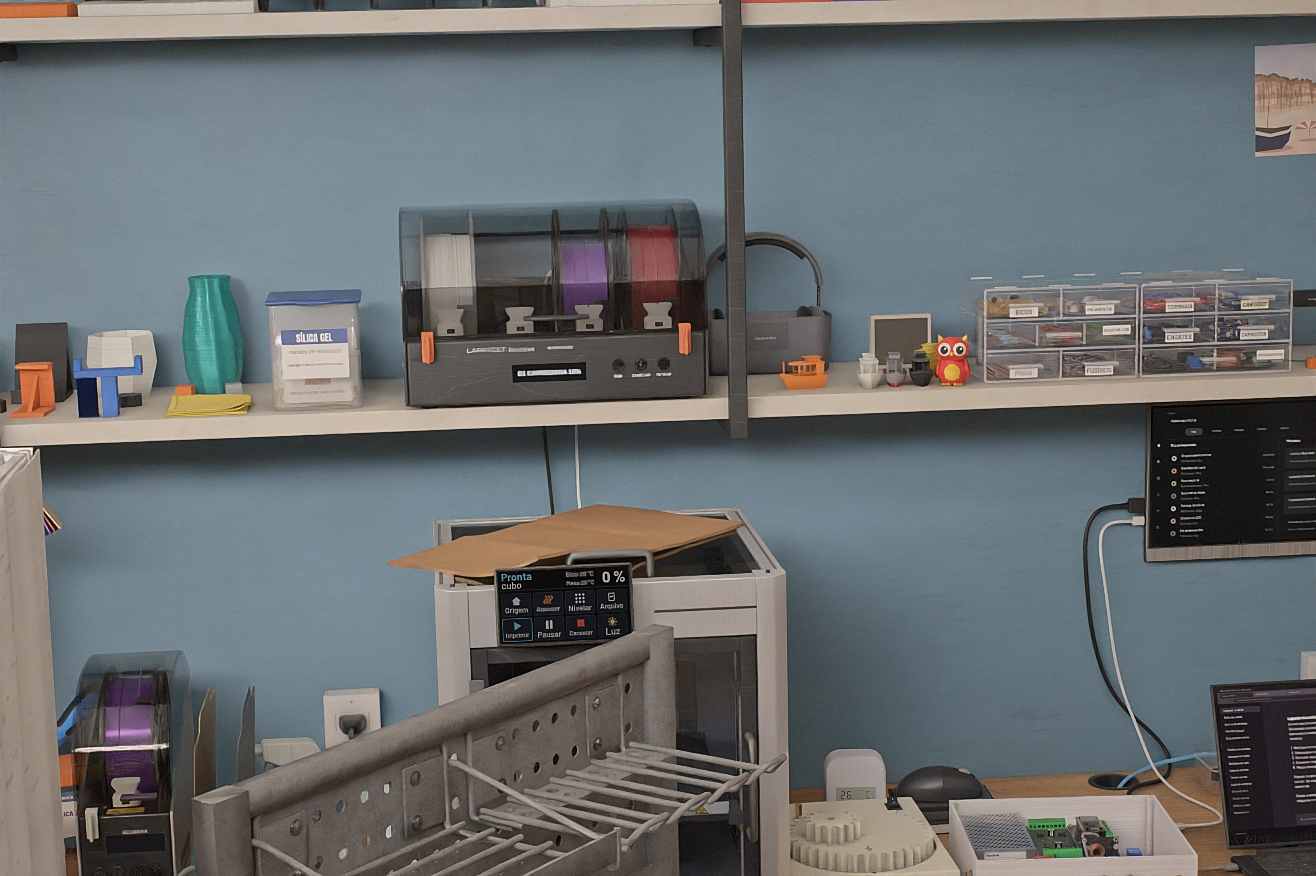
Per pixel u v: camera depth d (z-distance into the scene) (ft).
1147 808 9.345
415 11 8.774
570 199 9.906
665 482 10.160
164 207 9.729
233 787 6.108
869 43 9.931
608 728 7.485
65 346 9.581
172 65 9.634
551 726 7.250
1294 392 9.404
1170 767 10.524
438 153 9.813
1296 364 9.742
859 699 10.425
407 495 10.047
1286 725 9.506
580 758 7.394
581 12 8.841
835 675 10.394
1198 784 10.390
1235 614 10.550
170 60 9.630
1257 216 10.244
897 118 9.998
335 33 8.757
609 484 10.135
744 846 8.318
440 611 8.083
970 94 10.015
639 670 7.636
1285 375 9.430
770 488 10.216
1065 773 10.592
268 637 10.087
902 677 10.429
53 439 8.900
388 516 10.053
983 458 10.297
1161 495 10.350
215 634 10.059
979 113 10.033
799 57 9.908
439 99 9.775
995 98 10.029
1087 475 10.362
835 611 10.343
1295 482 10.408
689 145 9.922
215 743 9.201
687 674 9.448
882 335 9.856
